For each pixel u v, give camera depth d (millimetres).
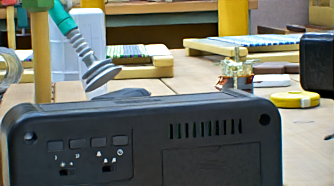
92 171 456
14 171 445
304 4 4196
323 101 977
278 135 480
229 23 2367
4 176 477
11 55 1144
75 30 904
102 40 1023
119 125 456
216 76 1272
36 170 447
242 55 1389
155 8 3399
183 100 483
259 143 477
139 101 485
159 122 461
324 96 1018
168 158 465
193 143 467
